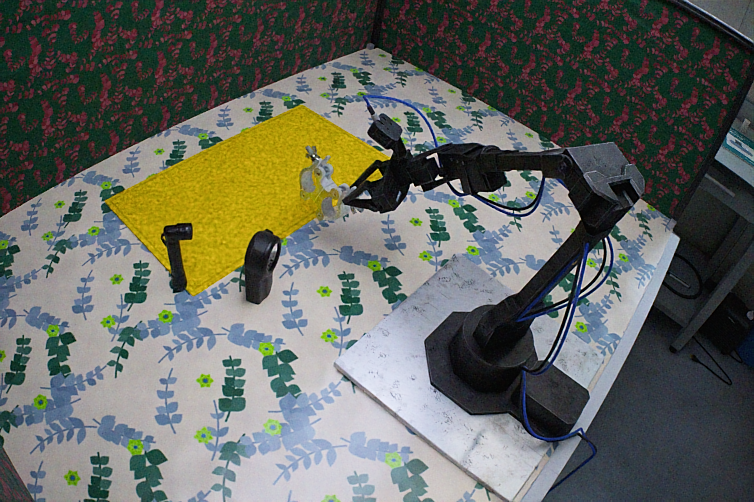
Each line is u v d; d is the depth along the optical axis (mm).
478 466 749
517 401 813
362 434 783
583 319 1001
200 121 1295
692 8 966
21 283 870
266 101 1394
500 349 811
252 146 1239
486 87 1518
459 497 723
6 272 880
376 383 835
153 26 1043
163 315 882
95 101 1036
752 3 1498
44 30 834
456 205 1191
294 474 721
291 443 756
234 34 1245
